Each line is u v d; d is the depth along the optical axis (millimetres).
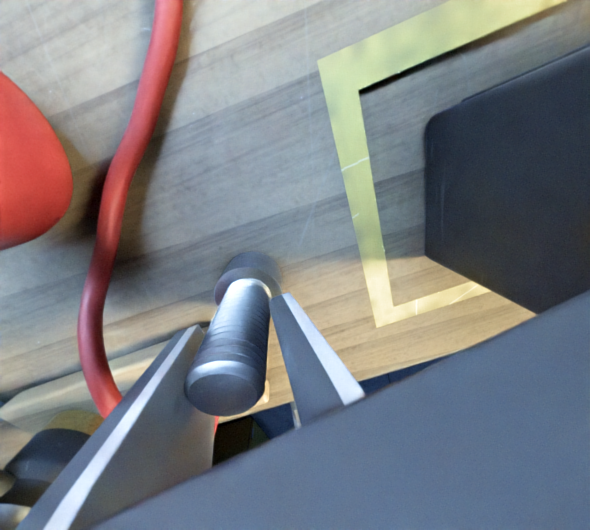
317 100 76
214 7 64
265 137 80
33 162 54
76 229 90
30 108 56
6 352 116
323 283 112
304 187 89
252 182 87
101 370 75
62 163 64
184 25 65
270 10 65
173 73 70
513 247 61
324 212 95
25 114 53
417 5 67
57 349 118
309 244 101
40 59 66
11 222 53
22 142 51
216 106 75
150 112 69
